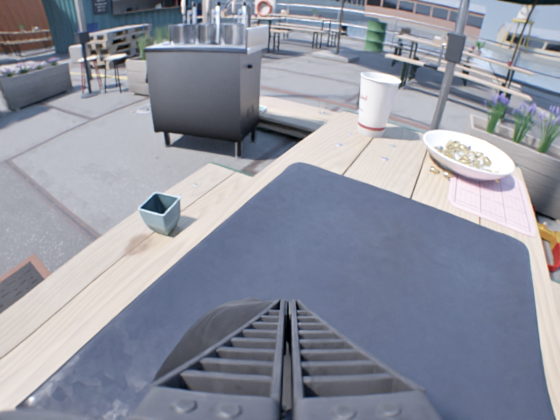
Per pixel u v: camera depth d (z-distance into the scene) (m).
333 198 0.470
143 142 2.349
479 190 0.528
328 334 0.099
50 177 1.886
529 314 0.286
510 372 0.239
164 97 2.000
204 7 2.671
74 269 0.691
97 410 0.202
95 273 0.690
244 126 2.073
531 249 0.401
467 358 0.263
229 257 0.358
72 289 0.640
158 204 0.848
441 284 0.342
